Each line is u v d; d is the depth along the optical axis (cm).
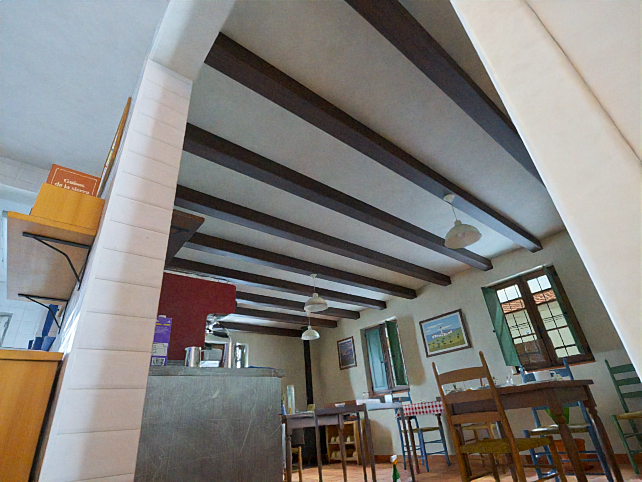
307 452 569.7
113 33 164.9
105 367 90.1
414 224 362.6
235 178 270.5
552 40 7.3
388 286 510.6
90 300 94.4
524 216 367.8
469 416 198.2
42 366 96.5
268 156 251.9
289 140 239.5
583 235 5.9
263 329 669.1
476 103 207.1
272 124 225.3
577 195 6.1
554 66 7.0
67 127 211.8
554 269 415.5
